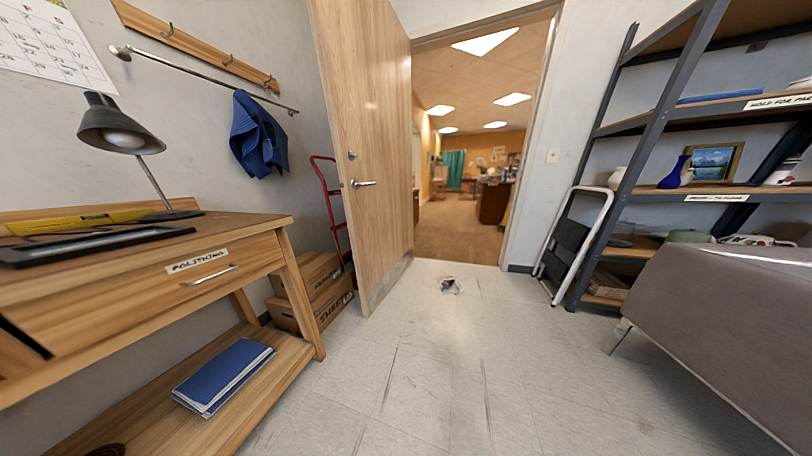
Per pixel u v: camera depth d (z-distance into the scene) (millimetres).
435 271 1744
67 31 555
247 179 1010
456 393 783
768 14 774
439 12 1166
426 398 769
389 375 859
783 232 1096
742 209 1082
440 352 959
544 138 1244
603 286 1137
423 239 2607
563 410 724
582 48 1045
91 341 328
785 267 578
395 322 1160
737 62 923
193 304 456
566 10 1005
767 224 1101
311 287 1025
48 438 589
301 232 1383
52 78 540
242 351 786
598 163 1211
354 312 1257
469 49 2544
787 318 457
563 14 1013
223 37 875
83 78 579
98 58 600
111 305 342
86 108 587
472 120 6003
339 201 1779
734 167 1015
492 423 691
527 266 1622
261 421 721
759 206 1082
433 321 1158
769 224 1099
